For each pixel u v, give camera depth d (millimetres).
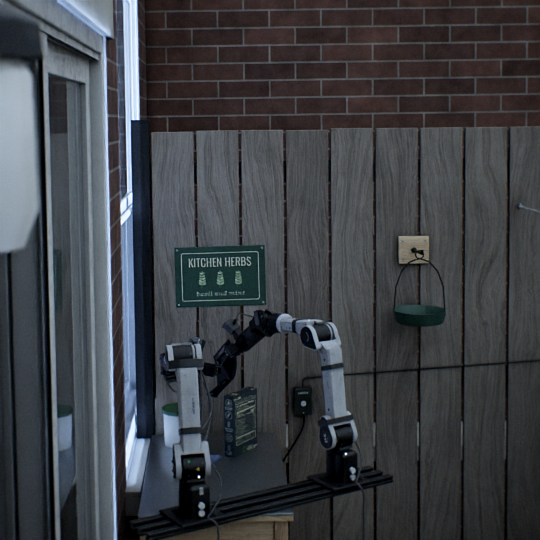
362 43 4402
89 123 2606
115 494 2756
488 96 4423
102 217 2652
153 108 4419
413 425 3564
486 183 3499
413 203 3503
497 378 3553
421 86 4418
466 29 4400
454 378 3552
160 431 3560
